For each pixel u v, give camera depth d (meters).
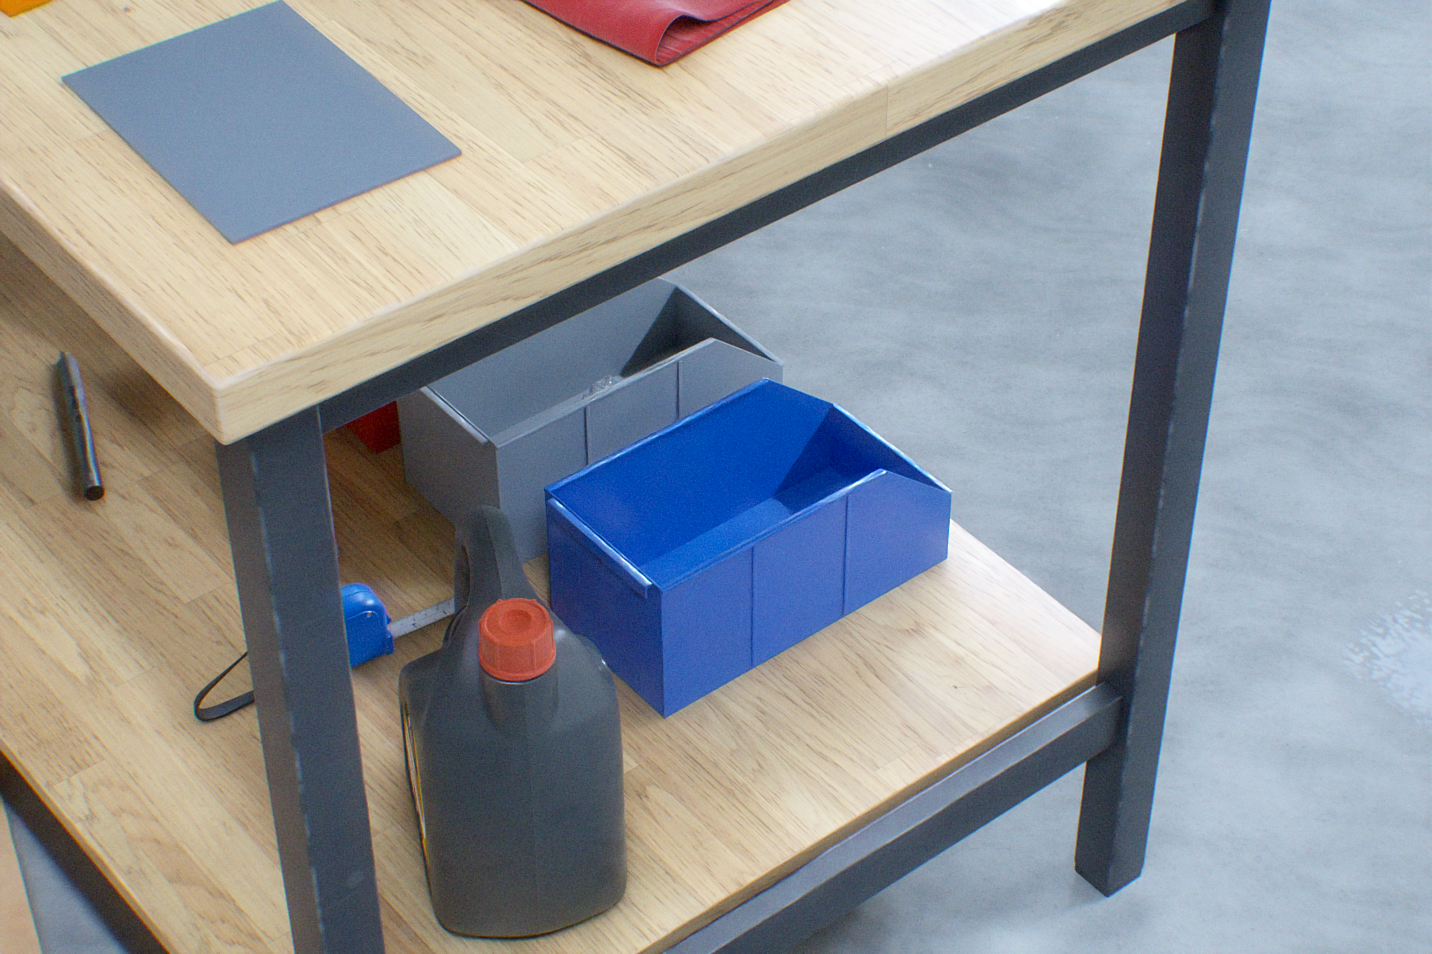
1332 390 2.643
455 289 1.310
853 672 2.042
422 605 2.097
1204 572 2.449
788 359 2.680
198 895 1.880
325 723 1.454
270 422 1.279
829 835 1.923
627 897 1.878
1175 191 1.745
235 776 1.963
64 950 2.126
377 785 1.956
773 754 1.979
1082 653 2.057
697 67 1.446
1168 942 2.131
